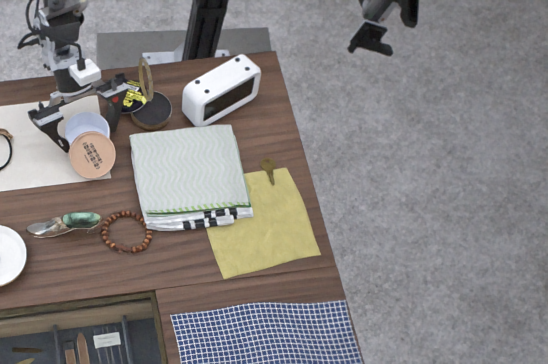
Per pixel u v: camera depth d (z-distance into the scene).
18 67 2.406
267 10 2.494
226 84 1.207
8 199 1.217
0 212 1.208
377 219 2.206
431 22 2.477
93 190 1.224
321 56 2.425
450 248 2.171
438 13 2.491
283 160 1.246
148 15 2.485
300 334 1.132
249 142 1.258
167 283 1.163
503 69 2.407
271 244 1.188
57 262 1.176
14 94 1.293
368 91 2.374
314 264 1.176
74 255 1.180
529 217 2.209
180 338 1.129
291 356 1.119
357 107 2.352
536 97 2.367
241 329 1.135
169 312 1.146
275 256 1.180
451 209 2.219
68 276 1.167
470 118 2.337
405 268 2.148
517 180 2.256
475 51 2.433
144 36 1.869
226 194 1.194
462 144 2.302
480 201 2.229
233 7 2.498
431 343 2.064
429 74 2.399
